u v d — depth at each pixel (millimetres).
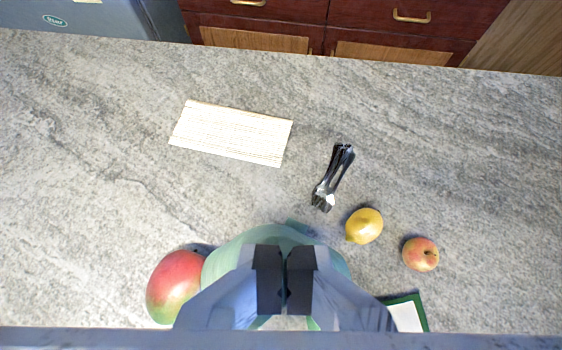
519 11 1261
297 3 942
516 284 550
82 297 543
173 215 594
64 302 540
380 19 955
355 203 602
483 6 868
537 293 545
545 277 554
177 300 465
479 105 680
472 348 57
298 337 59
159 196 608
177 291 466
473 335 60
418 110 676
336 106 680
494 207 599
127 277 555
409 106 679
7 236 580
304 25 1017
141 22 886
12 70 714
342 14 957
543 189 612
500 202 603
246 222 589
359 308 76
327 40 1063
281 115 672
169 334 59
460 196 607
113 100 685
